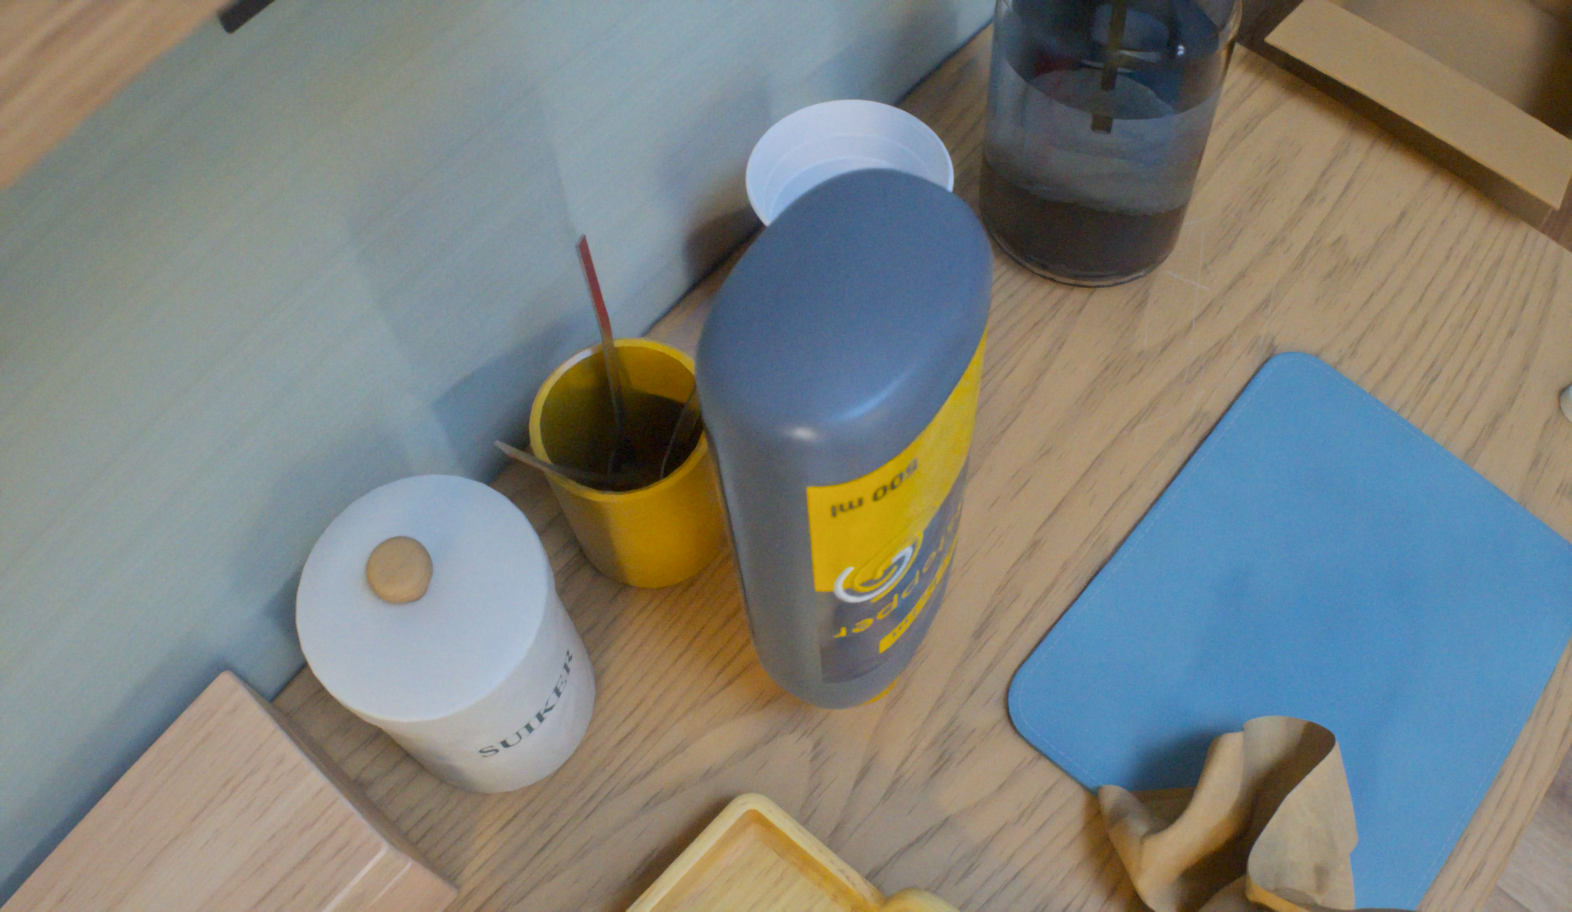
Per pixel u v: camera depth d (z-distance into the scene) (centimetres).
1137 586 52.5
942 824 48.7
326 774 42.8
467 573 42.3
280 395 43.0
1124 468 55.7
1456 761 47.9
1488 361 57.5
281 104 35.6
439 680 40.7
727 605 53.5
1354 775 48.0
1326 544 53.0
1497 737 48.2
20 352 32.4
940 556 40.3
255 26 33.0
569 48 44.6
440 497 43.9
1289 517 53.7
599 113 48.3
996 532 54.5
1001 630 52.4
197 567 44.2
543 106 45.4
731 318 29.9
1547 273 59.9
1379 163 63.6
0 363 32.0
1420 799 47.3
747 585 38.0
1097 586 52.6
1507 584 51.5
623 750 50.7
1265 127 65.0
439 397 50.8
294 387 43.4
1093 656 51.2
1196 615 51.8
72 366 34.4
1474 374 57.2
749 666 52.2
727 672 52.1
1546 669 49.5
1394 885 45.7
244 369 40.8
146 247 34.4
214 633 47.1
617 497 46.4
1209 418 56.7
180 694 47.2
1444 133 60.2
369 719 41.3
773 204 52.9
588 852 48.7
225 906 39.6
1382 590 51.8
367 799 48.6
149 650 44.3
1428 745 48.4
